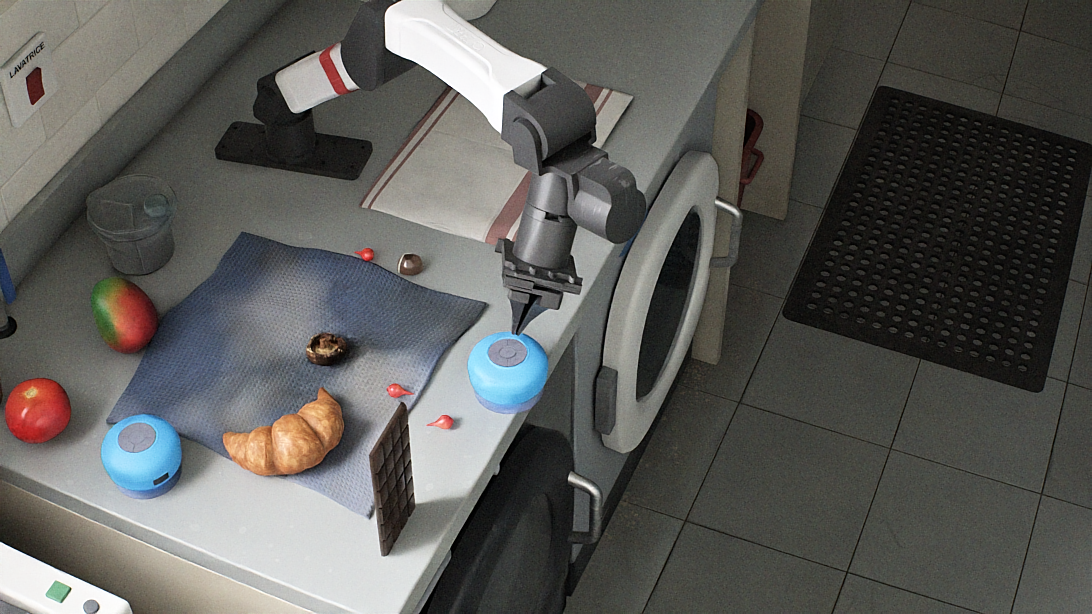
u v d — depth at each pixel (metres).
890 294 3.012
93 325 1.703
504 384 1.571
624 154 1.914
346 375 1.643
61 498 1.539
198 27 2.009
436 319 1.703
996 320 2.947
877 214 3.176
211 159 1.915
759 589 2.509
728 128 2.483
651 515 2.625
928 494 2.646
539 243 1.493
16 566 1.391
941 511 2.618
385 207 1.830
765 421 2.777
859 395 2.819
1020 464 2.690
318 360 1.633
